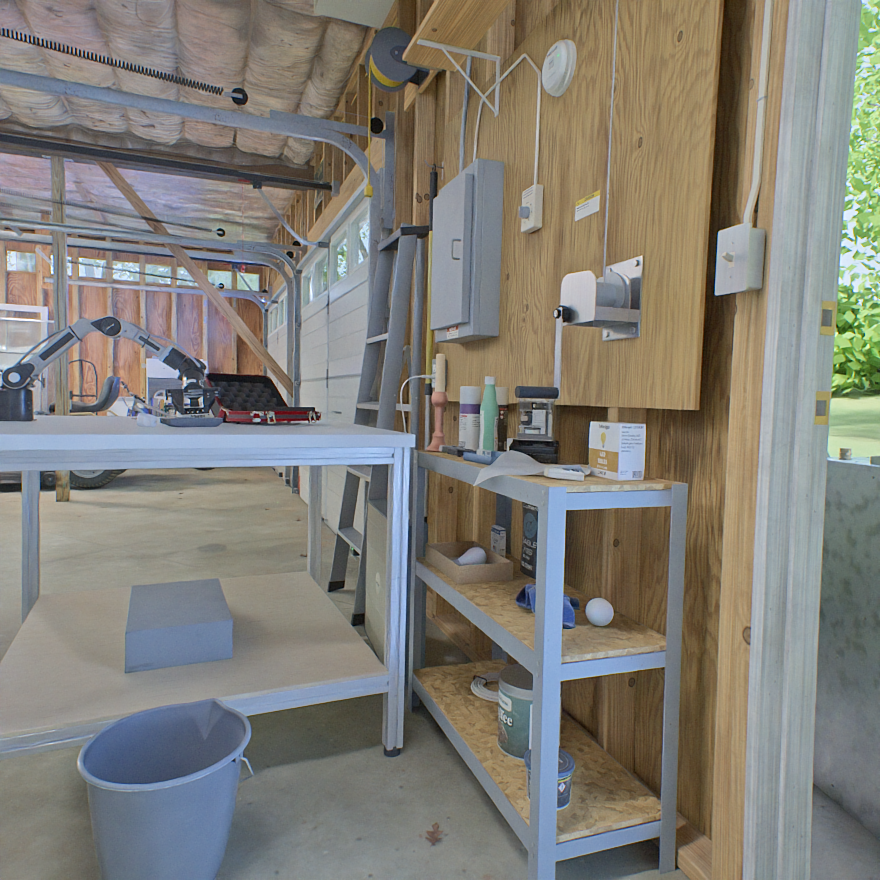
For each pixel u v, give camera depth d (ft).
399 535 5.693
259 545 13.550
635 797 4.638
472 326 6.989
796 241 3.755
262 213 25.234
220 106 16.040
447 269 7.419
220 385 7.203
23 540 7.398
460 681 6.397
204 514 16.829
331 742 5.983
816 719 5.563
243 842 4.668
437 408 6.382
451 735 5.553
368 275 11.115
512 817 4.487
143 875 3.919
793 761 3.939
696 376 4.293
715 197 4.606
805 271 3.787
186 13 12.201
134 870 3.910
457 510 9.105
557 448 5.511
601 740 5.357
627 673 5.348
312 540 8.677
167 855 3.928
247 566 11.901
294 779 5.412
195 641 5.759
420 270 9.247
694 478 4.771
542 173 6.222
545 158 6.171
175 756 4.716
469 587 5.582
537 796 4.140
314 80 14.422
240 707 5.250
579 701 6.195
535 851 4.167
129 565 11.824
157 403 29.078
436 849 4.632
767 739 3.909
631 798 4.625
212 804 4.056
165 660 5.673
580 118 5.615
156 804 3.848
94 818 3.964
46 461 4.620
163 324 30.828
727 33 4.535
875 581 4.957
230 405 7.068
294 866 4.445
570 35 5.784
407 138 10.996
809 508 3.868
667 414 5.044
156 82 14.770
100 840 3.956
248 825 4.845
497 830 4.847
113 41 13.292
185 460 4.945
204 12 12.029
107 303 29.729
